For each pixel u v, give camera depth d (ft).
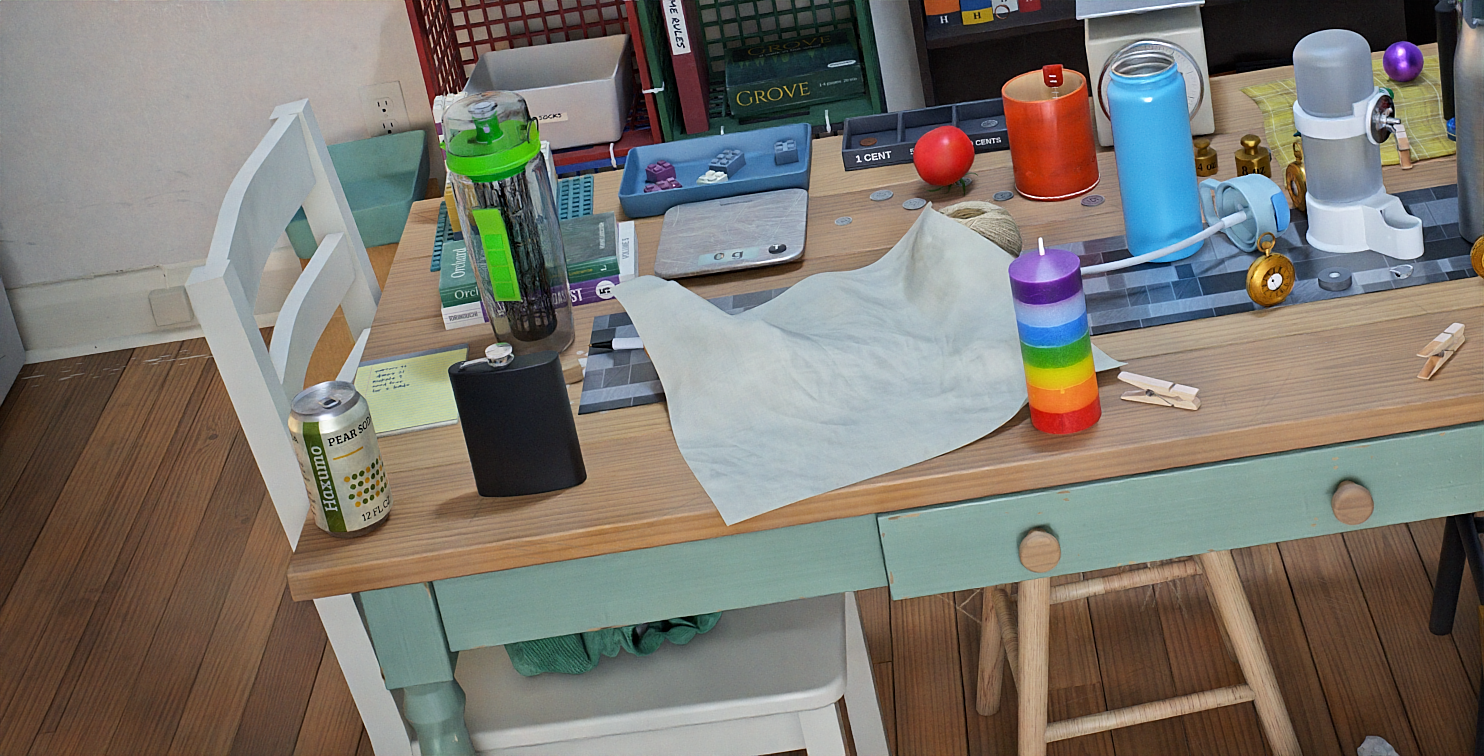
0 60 13.769
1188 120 7.876
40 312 14.245
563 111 12.933
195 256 14.238
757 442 7.335
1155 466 7.047
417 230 9.091
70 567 12.165
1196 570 9.829
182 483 12.763
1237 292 7.731
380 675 7.752
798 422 7.388
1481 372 7.098
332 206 8.504
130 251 14.210
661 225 8.819
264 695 10.924
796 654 7.984
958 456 7.105
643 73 12.771
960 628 10.607
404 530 7.188
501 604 7.294
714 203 8.774
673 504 7.098
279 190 8.142
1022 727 9.001
